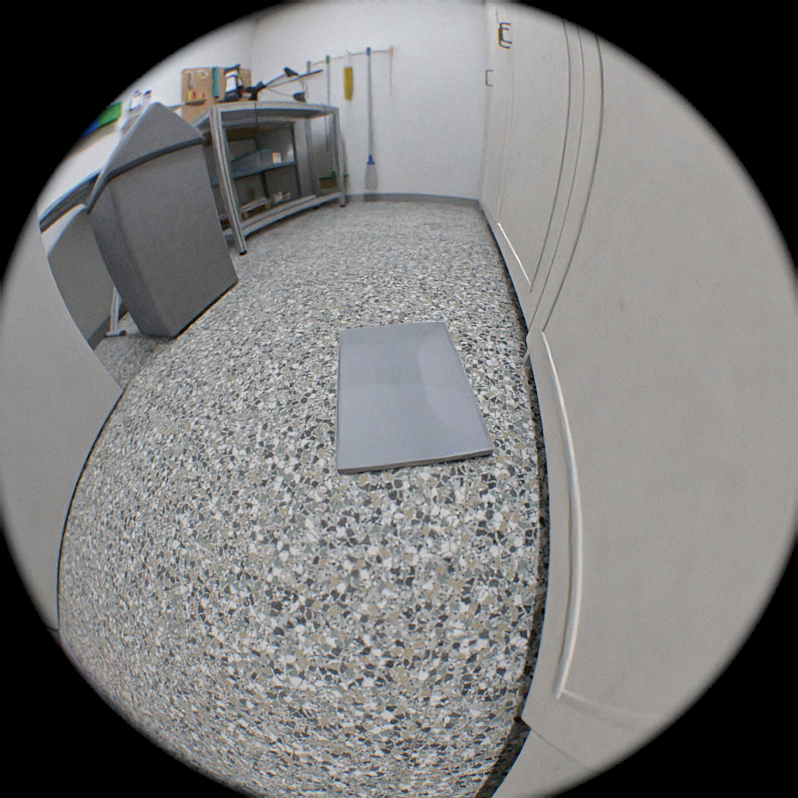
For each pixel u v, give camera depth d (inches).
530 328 16.89
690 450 3.31
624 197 4.85
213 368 20.46
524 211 17.79
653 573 3.29
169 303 21.35
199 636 7.54
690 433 3.40
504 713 5.67
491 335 22.57
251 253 41.54
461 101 36.65
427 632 9.35
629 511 5.15
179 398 18.36
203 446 15.45
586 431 8.61
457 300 26.30
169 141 8.81
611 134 3.64
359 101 39.79
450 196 64.71
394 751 4.33
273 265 35.15
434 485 14.24
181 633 7.24
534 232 15.69
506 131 20.23
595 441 7.86
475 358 20.59
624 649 2.70
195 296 25.02
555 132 8.19
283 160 57.47
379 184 65.01
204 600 9.14
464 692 6.99
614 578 4.68
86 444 13.07
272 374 19.68
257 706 5.41
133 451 14.63
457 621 9.64
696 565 2.03
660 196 3.03
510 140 19.19
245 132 37.71
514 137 17.31
